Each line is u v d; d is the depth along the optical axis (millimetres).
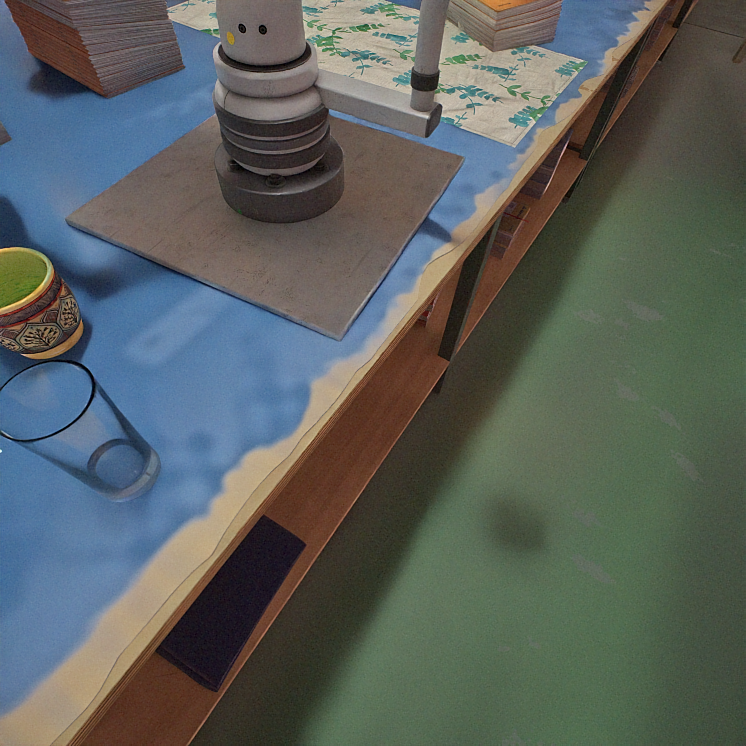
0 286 464
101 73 752
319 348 502
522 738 916
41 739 306
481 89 865
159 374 473
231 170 582
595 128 1711
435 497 1187
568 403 1370
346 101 520
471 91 858
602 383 1418
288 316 515
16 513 388
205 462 422
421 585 1066
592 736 923
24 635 339
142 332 503
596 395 1391
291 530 951
